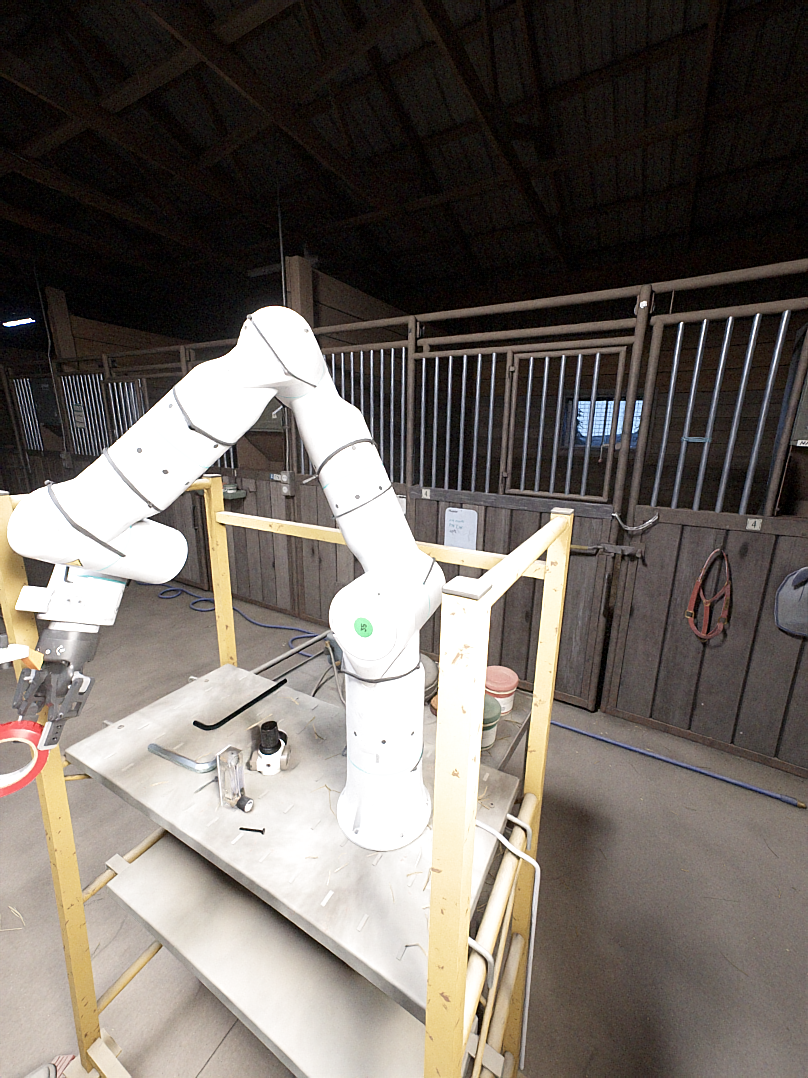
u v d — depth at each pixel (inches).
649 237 194.34
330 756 33.34
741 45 127.97
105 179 223.84
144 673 111.27
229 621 46.22
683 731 91.08
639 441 84.90
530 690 104.60
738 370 182.79
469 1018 19.97
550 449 227.99
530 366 90.49
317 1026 29.41
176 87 170.35
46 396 203.37
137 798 29.49
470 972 21.37
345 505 25.62
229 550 157.61
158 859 39.95
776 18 121.71
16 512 22.47
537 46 135.04
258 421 137.11
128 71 168.13
